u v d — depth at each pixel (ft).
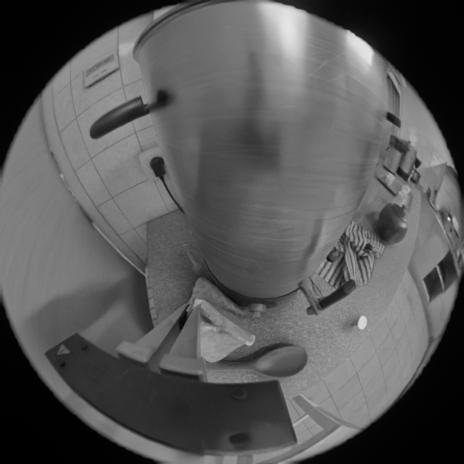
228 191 0.262
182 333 0.287
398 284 0.733
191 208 0.385
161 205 1.558
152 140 1.033
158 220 1.574
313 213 0.256
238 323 0.712
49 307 0.294
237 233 0.347
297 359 0.655
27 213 0.241
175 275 1.150
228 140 0.185
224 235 0.378
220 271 0.617
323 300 0.455
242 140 0.179
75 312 0.528
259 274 0.484
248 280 0.549
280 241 0.329
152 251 1.320
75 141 0.600
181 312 0.394
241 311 0.851
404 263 0.825
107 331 0.762
